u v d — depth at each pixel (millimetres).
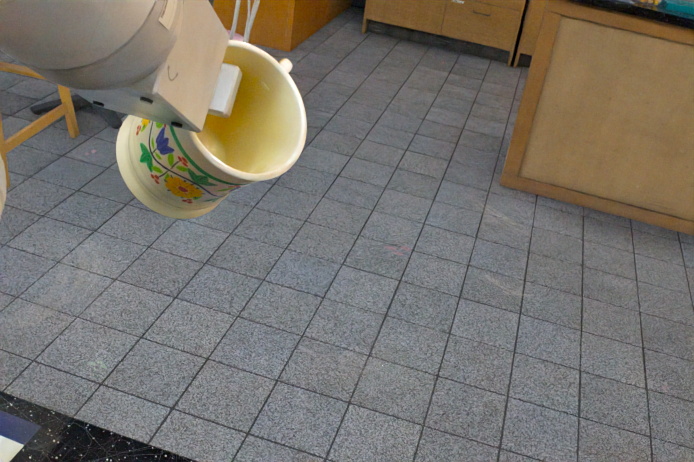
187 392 1869
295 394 1918
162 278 2260
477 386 2040
